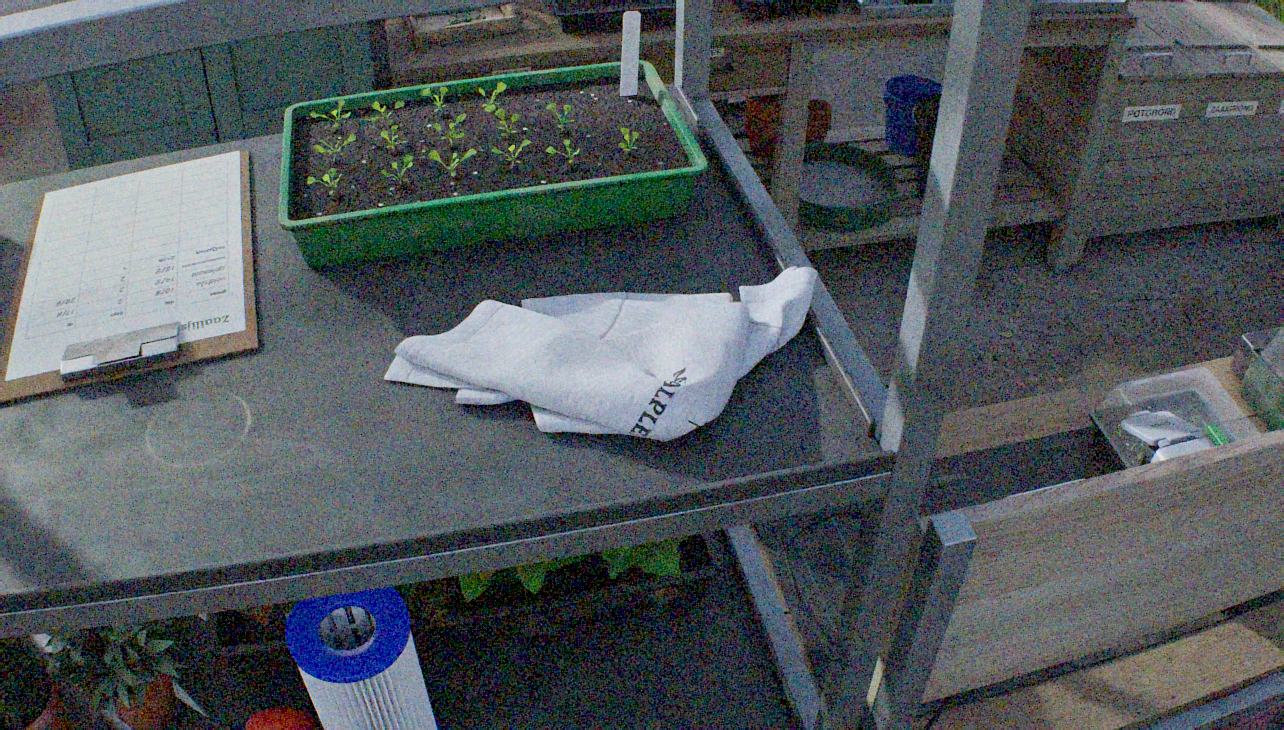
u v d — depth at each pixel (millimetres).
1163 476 917
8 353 826
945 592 877
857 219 3115
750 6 2586
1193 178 3284
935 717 1151
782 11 2622
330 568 683
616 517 717
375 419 784
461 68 2431
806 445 772
